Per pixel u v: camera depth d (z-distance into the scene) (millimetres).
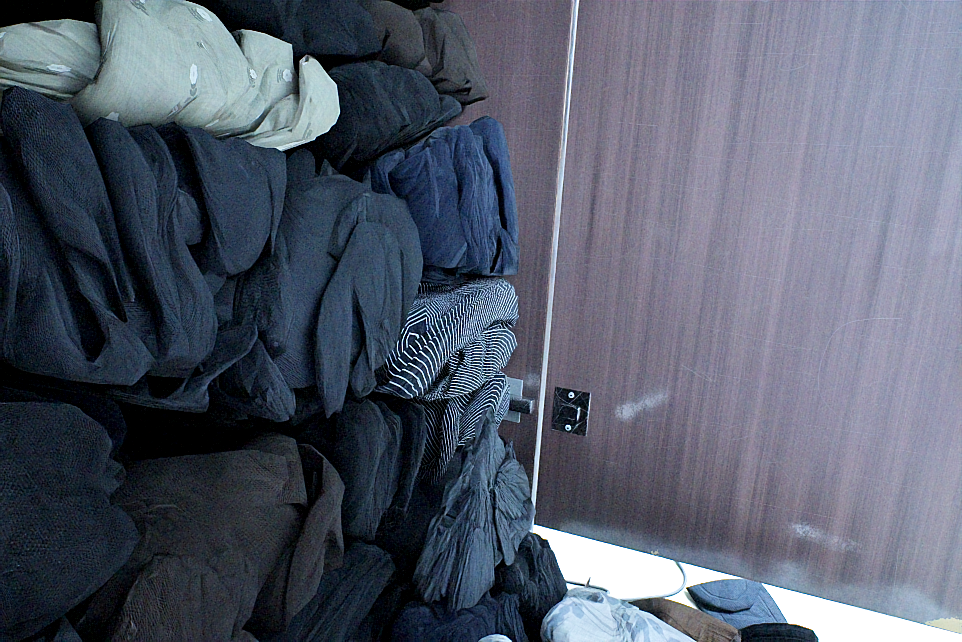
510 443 577
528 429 744
